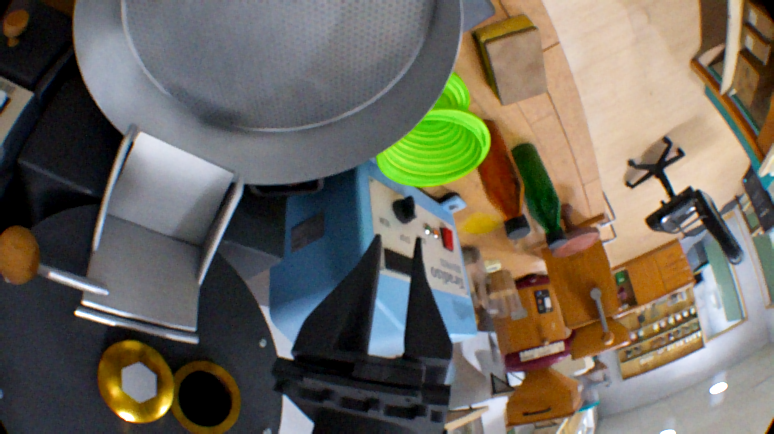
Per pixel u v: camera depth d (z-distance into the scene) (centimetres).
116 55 16.6
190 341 20.1
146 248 19.7
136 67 19.7
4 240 6.7
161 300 19.2
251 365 24.0
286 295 39.6
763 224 197.8
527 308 105.0
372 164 41.6
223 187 22.1
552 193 58.1
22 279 7.6
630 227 315.3
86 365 13.1
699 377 320.1
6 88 9.2
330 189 40.5
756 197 205.1
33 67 11.3
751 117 81.3
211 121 28.0
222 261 26.1
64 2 13.6
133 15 15.9
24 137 12.4
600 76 125.2
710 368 309.5
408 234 41.6
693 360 342.6
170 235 21.8
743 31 51.8
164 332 18.5
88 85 14.0
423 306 14.5
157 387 15.4
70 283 12.7
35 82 11.9
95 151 18.6
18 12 7.4
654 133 163.8
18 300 10.1
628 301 475.4
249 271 33.7
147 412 14.1
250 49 22.2
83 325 14.1
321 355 12.8
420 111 23.2
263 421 22.2
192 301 21.3
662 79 121.4
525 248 83.2
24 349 9.3
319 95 27.8
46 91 13.4
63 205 17.9
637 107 143.0
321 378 11.9
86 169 17.6
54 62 13.8
